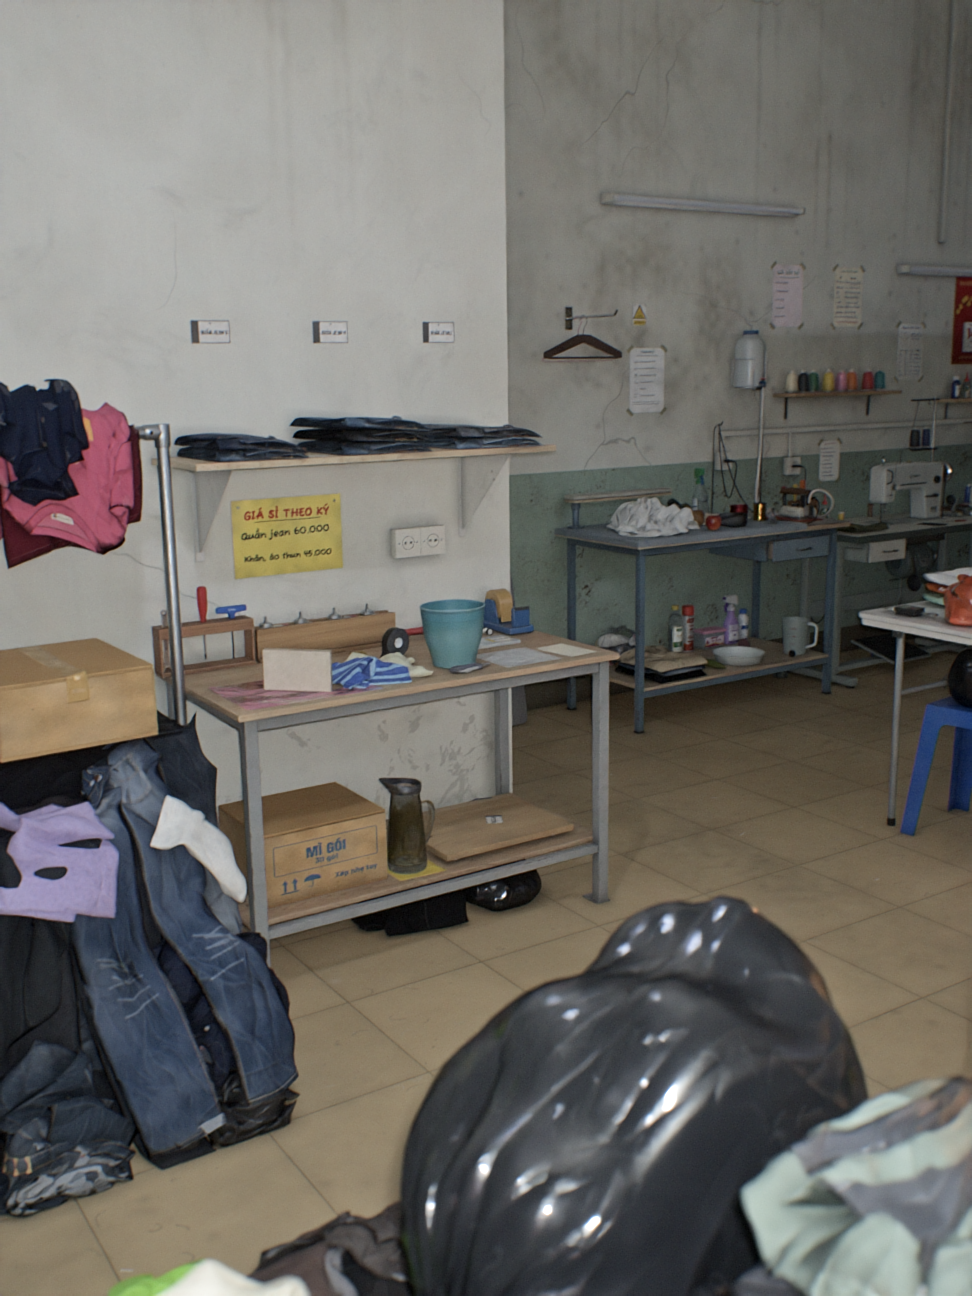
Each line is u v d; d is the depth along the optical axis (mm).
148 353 3408
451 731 4138
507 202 5506
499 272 3951
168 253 3393
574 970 3406
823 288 6603
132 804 2764
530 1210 944
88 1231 2396
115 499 3062
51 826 2500
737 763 5162
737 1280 760
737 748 5365
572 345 5672
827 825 4449
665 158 5921
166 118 3332
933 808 4602
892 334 6938
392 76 3653
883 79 6588
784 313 6484
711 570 6506
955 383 7197
